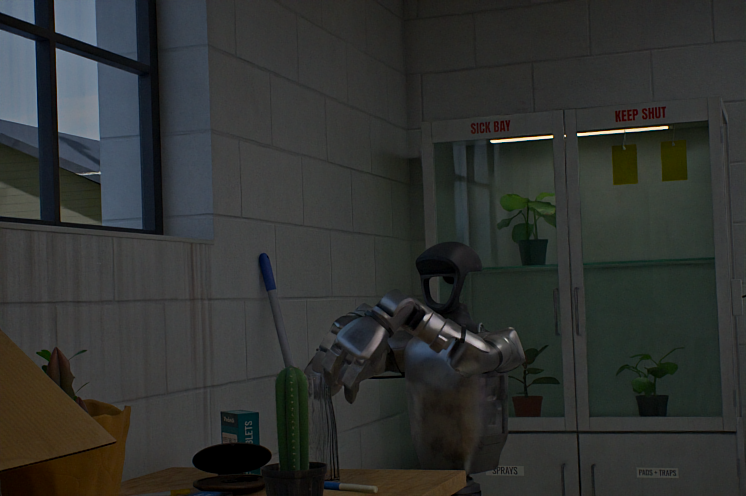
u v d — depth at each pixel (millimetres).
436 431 2465
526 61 4229
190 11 2865
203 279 2766
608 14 4142
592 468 3592
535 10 4224
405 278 4249
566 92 4181
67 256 2246
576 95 4169
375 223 3963
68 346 2234
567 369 3664
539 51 4216
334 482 2171
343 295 3641
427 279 2533
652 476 3574
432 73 4339
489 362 2239
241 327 2947
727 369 3515
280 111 3247
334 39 3676
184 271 2680
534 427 3691
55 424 1089
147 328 2513
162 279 2584
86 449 1088
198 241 2748
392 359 2572
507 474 3713
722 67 4017
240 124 3000
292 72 3341
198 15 2858
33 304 2137
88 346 2298
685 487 3543
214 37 2884
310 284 3391
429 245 3815
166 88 2880
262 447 2169
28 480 1356
